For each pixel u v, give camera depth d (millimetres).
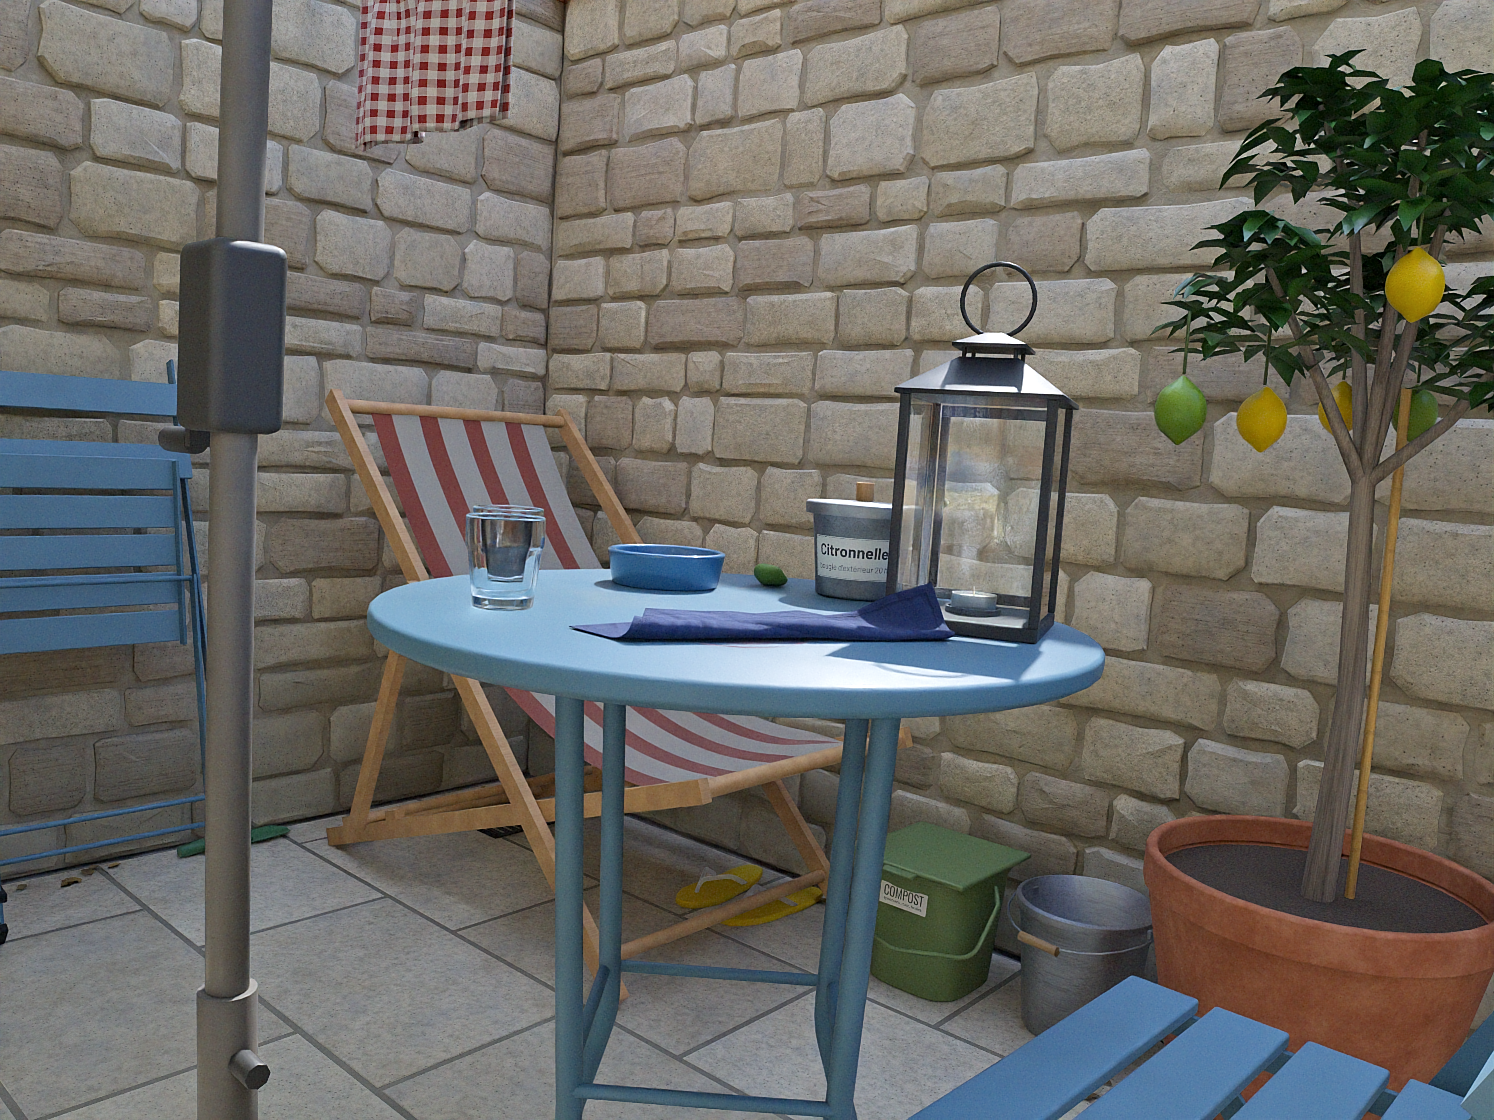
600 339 2694
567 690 681
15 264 1942
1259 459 1713
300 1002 1696
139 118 2063
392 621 798
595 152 2688
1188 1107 722
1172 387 1242
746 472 2411
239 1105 1002
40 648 1898
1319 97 1347
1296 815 1698
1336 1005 1220
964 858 1885
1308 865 1393
